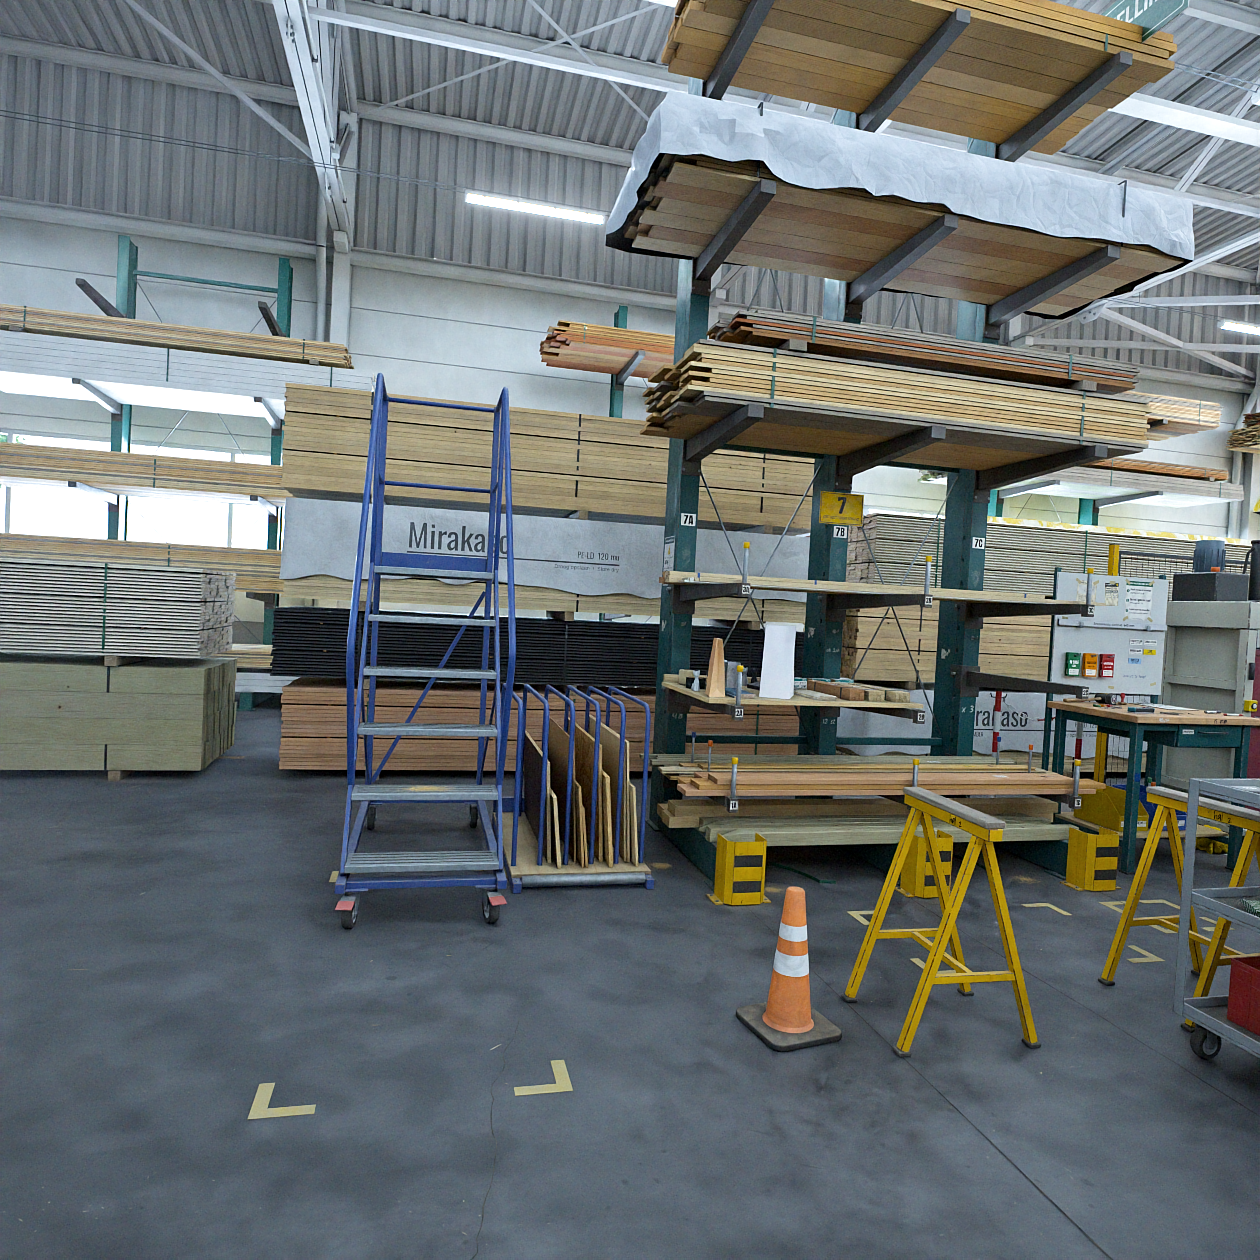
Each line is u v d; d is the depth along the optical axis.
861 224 4.389
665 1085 2.370
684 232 4.593
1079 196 4.410
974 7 4.245
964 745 5.514
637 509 6.478
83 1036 2.460
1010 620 7.364
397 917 3.504
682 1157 2.061
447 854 3.589
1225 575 5.594
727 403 4.032
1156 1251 1.824
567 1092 2.311
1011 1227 1.876
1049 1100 2.392
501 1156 2.029
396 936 3.308
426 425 6.131
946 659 5.659
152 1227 1.743
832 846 4.947
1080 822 5.034
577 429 6.344
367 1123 2.128
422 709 6.149
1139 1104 2.394
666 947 3.341
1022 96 4.868
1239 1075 2.580
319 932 3.307
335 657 6.013
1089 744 7.577
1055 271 4.835
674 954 3.277
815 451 5.088
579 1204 1.880
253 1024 2.581
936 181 4.154
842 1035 2.707
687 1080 2.401
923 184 4.137
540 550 6.272
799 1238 1.811
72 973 2.849
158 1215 1.778
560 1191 1.918
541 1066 2.434
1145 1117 2.331
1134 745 4.668
